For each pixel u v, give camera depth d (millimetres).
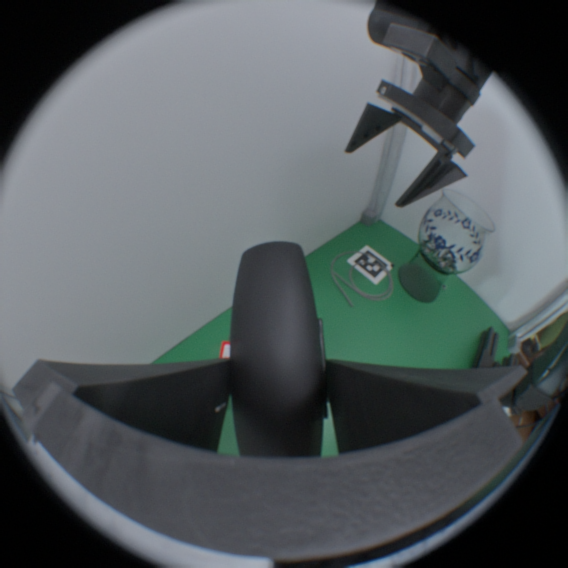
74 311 149
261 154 208
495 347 237
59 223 94
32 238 72
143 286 216
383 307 370
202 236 238
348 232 512
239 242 291
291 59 119
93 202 113
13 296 66
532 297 191
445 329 324
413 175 372
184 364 58
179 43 54
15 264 61
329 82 167
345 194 397
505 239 231
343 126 247
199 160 166
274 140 203
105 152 94
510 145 107
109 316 197
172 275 242
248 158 202
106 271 164
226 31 62
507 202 187
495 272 289
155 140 121
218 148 169
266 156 215
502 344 267
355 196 432
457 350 291
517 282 231
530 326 192
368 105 125
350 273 421
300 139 224
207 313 350
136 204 150
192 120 129
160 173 148
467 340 299
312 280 420
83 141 70
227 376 88
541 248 137
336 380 78
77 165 80
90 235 128
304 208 339
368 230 518
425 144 290
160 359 323
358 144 179
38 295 98
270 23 66
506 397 131
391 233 510
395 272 423
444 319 338
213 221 234
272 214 298
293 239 383
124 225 153
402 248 472
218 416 69
